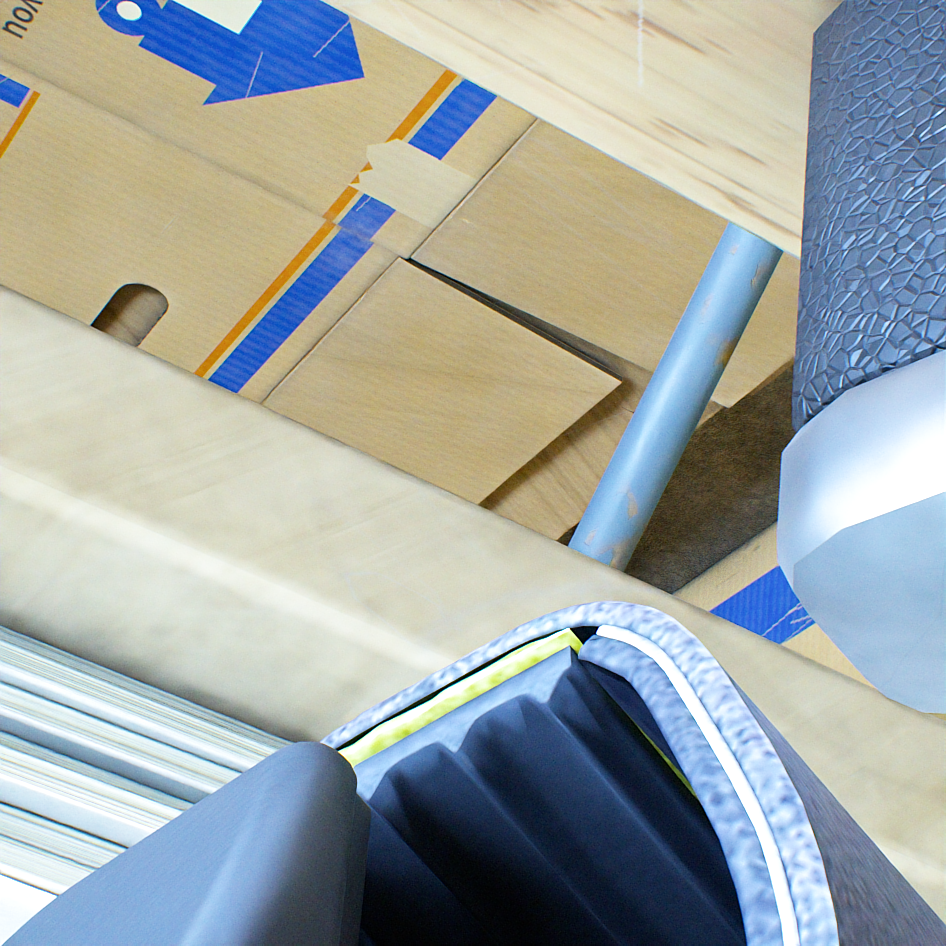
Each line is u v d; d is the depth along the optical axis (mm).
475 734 71
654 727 69
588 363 1269
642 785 72
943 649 175
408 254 1209
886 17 194
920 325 170
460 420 1332
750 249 455
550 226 1174
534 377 1287
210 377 1334
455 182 1157
